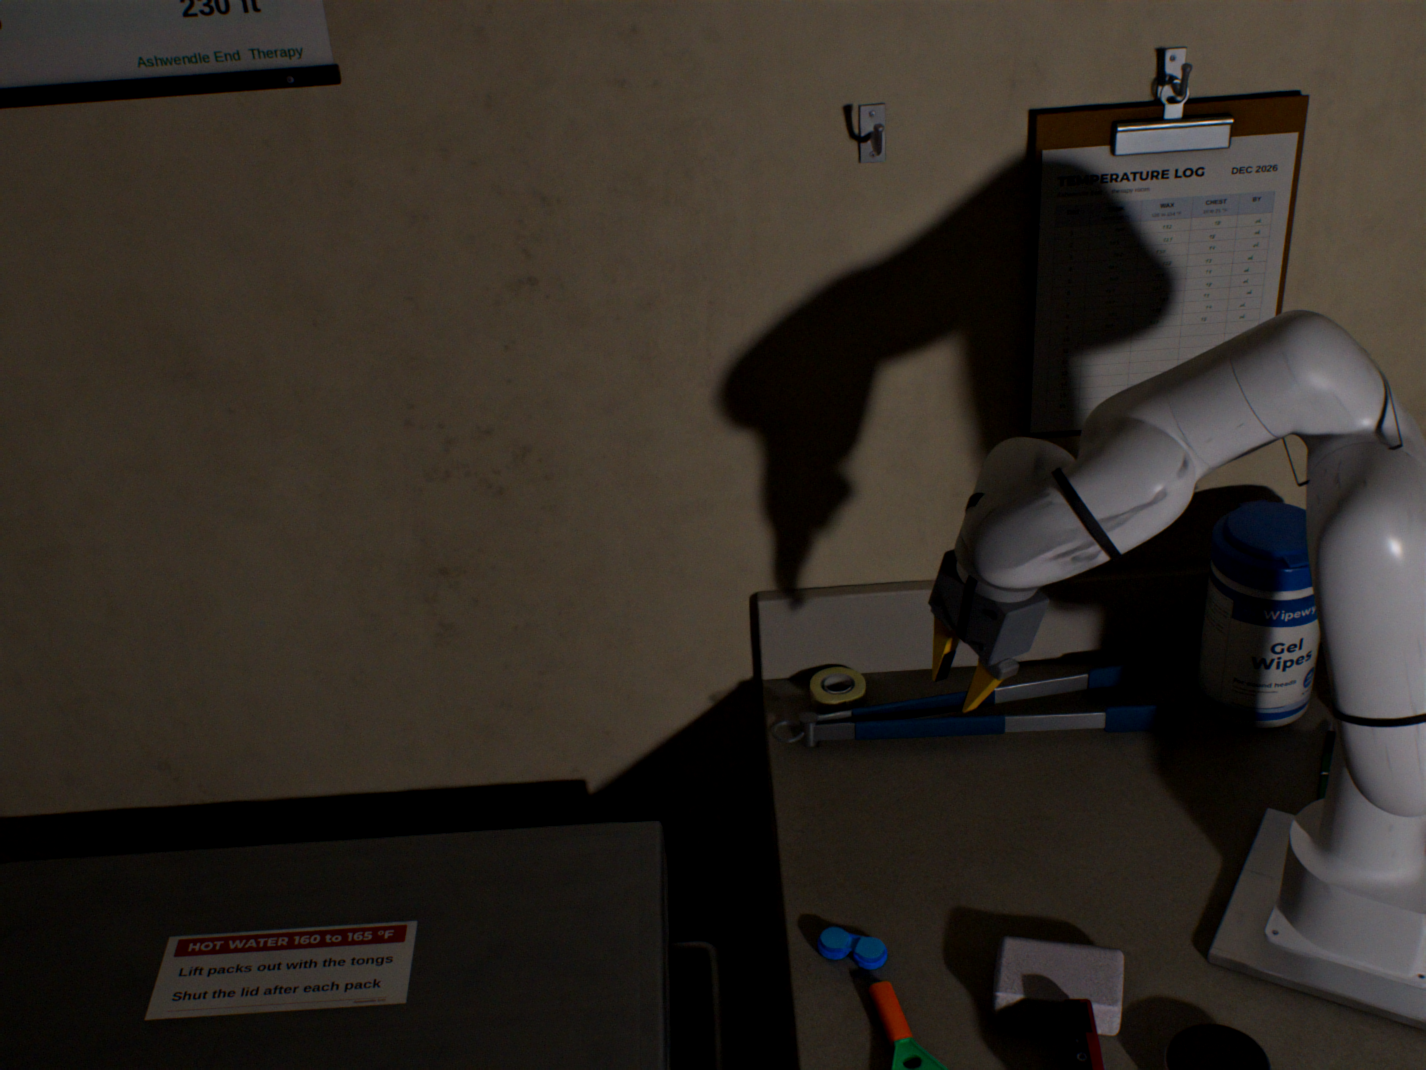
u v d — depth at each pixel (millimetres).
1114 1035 1414
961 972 1478
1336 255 1596
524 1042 1527
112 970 1628
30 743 1865
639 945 1613
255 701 1843
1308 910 1447
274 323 1605
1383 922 1406
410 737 1875
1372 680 1203
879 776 1688
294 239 1560
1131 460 1236
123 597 1766
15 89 1472
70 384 1633
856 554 1761
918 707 1740
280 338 1613
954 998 1456
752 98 1501
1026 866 1576
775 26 1468
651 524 1735
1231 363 1232
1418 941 1400
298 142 1512
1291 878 1461
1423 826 1397
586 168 1532
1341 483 1180
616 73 1486
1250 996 1438
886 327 1624
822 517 1736
